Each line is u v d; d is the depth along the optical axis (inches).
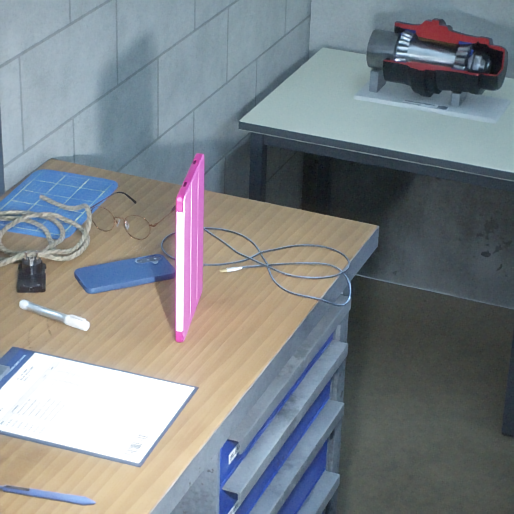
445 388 164.18
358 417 158.79
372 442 154.85
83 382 93.21
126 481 84.64
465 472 150.75
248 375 94.66
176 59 141.98
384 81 159.98
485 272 179.17
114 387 92.80
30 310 100.57
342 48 174.24
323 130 150.55
